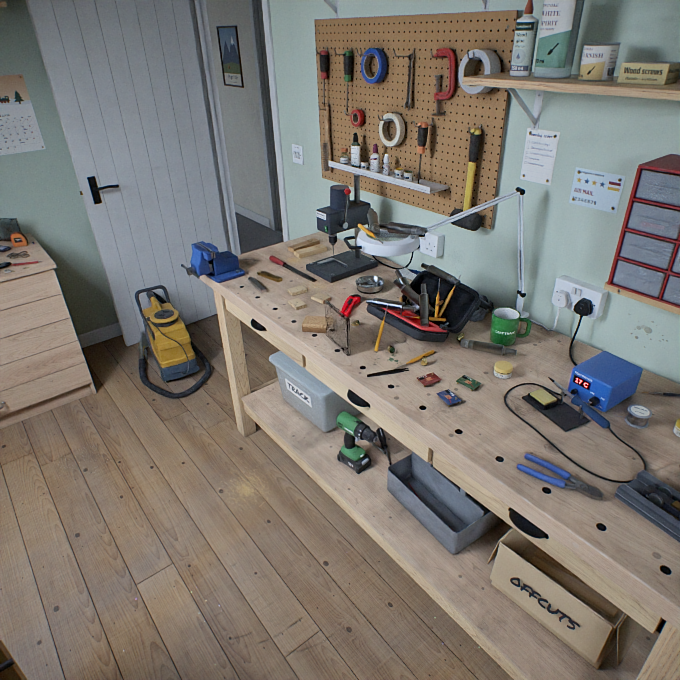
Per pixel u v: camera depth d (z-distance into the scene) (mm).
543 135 1491
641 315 1447
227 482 2338
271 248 2325
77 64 2595
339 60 2022
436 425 1277
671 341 1406
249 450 2511
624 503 1054
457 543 1678
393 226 1477
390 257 2218
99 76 2676
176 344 2900
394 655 1679
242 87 4737
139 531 2125
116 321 3451
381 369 1490
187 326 3575
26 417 2764
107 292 3338
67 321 2667
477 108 1610
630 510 1041
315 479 2105
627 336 1500
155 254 3238
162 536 2100
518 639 1470
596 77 1189
